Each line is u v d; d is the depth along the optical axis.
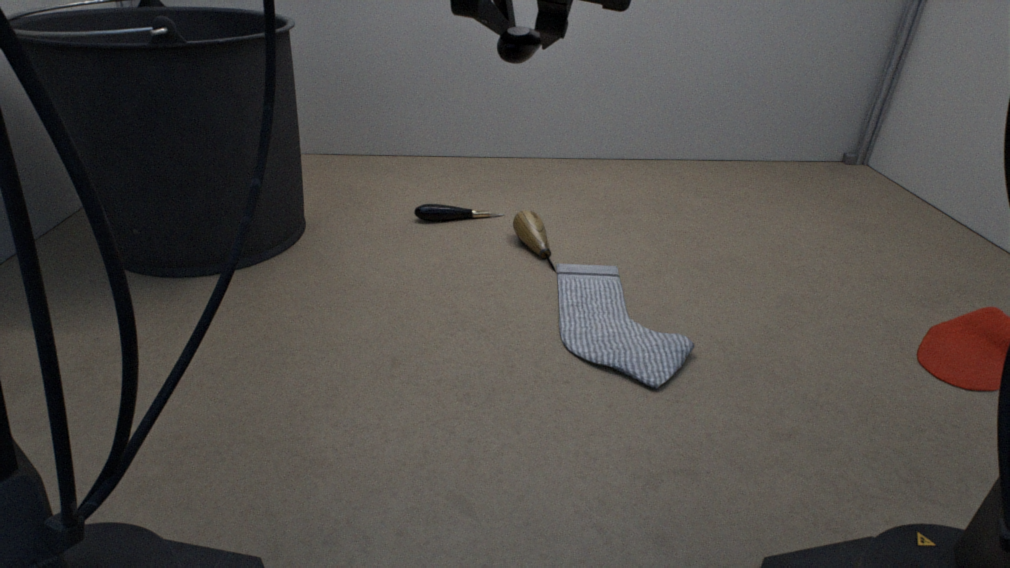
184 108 0.637
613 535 0.441
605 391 0.576
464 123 1.114
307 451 0.504
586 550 0.430
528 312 0.691
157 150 0.649
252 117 0.688
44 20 0.720
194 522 0.444
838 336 0.664
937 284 0.767
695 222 0.913
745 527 0.450
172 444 0.508
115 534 0.339
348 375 0.588
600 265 0.782
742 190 1.028
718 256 0.820
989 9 0.886
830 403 0.570
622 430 0.532
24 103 0.796
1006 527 0.280
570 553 0.428
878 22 1.040
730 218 0.928
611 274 0.762
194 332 0.264
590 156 1.151
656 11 1.024
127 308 0.203
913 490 0.484
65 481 0.218
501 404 0.558
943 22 0.971
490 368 0.602
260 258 0.773
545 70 1.069
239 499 0.461
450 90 1.084
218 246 0.731
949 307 0.720
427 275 0.758
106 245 0.192
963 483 0.492
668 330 0.666
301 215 0.834
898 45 1.042
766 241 0.862
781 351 0.638
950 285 0.765
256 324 0.659
